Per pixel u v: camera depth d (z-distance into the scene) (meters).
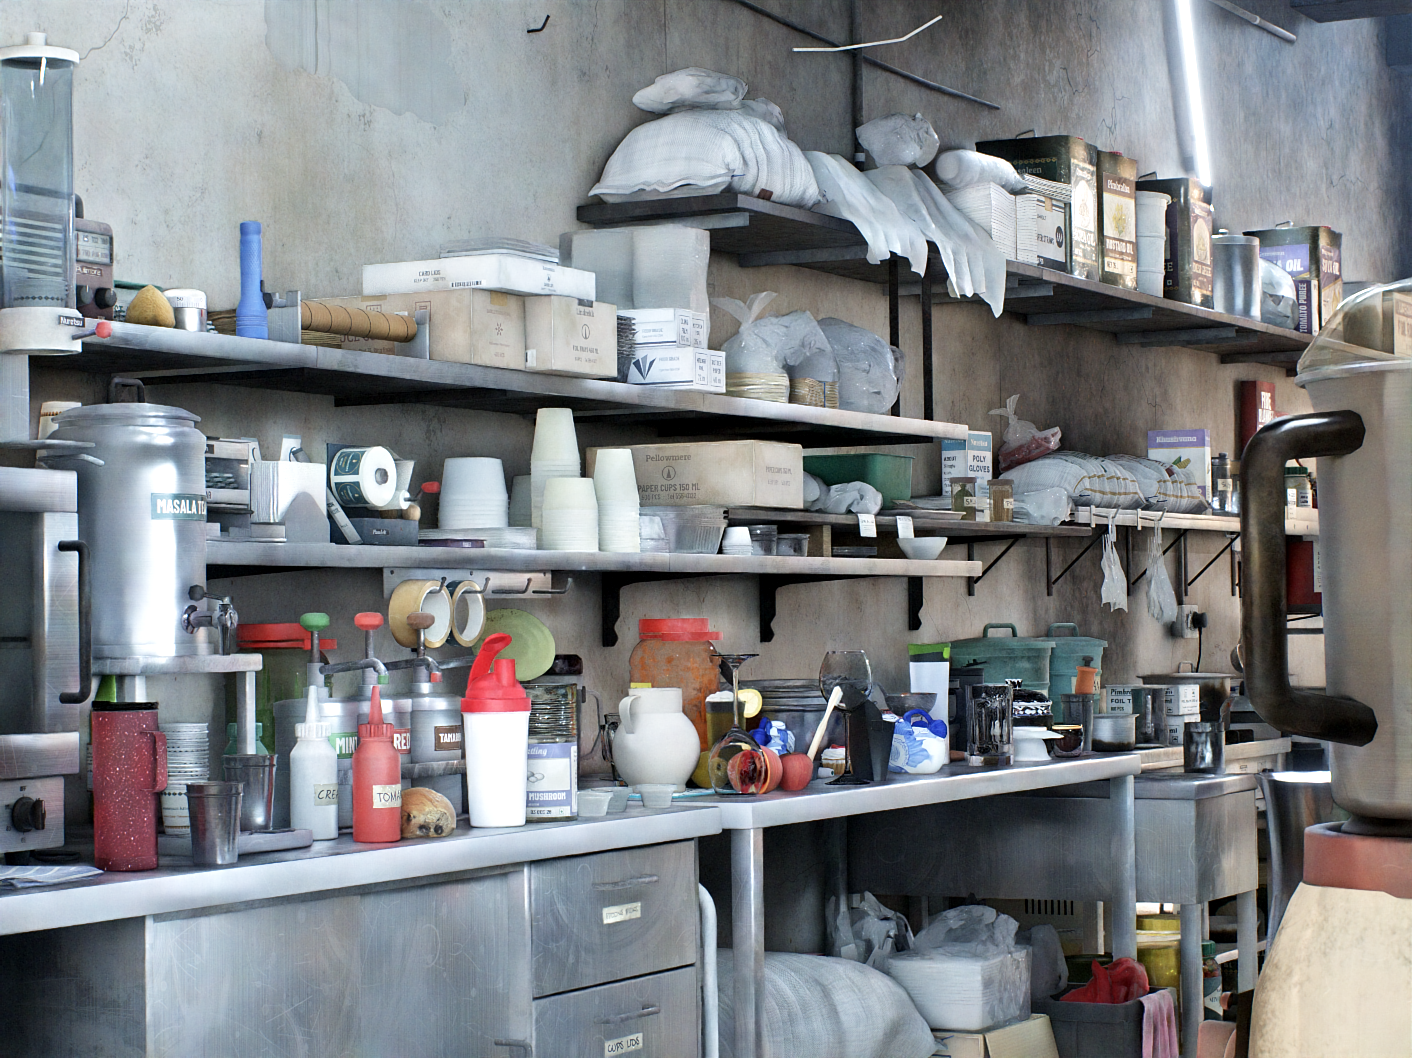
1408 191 10.730
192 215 4.731
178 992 3.588
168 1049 3.569
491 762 4.239
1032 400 7.673
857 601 6.760
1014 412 7.569
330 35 5.060
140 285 4.311
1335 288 8.989
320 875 3.767
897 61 7.020
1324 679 9.728
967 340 7.328
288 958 3.778
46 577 3.628
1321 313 8.879
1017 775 5.695
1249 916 6.549
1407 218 10.710
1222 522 7.994
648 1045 4.531
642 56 5.981
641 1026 4.514
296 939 3.793
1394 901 1.163
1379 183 10.418
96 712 3.580
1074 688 7.230
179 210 4.703
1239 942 6.558
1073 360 7.922
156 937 3.556
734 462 5.565
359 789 3.986
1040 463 7.257
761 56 6.425
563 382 4.967
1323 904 1.184
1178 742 7.358
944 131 7.242
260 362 4.392
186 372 4.480
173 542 3.895
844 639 6.698
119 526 3.866
